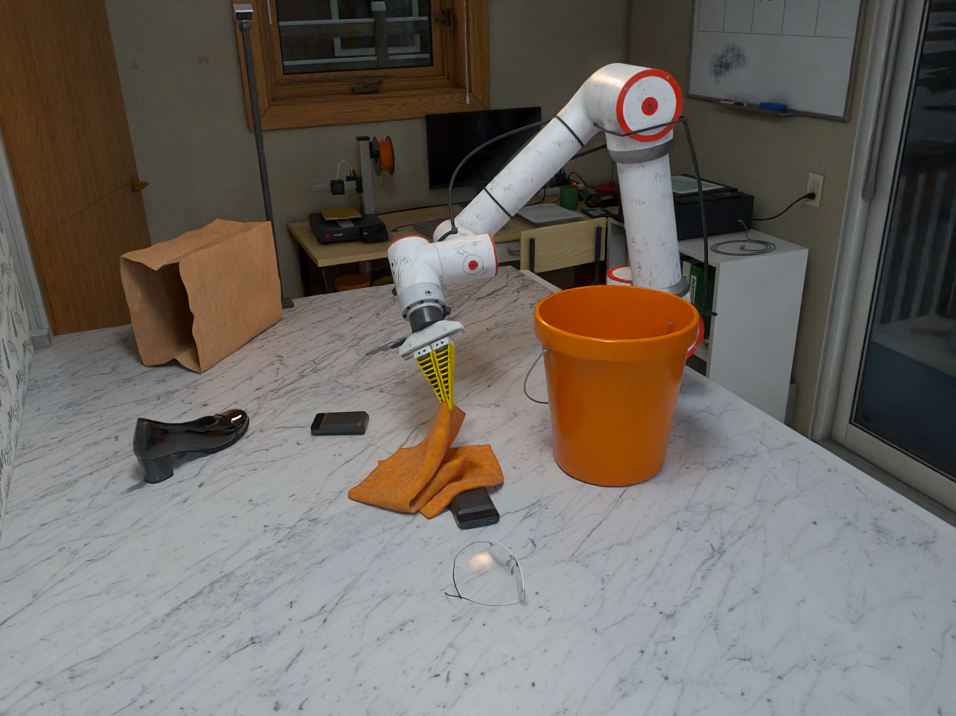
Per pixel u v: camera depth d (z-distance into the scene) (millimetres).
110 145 2911
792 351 3070
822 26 2774
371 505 1325
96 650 1041
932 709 922
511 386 1716
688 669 987
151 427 1369
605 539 1227
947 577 1127
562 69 3795
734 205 3067
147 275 1842
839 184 2843
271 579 1161
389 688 972
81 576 1178
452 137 3578
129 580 1167
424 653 1022
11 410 1551
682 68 3524
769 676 973
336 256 3078
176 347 1945
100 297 2778
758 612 1074
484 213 1543
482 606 1099
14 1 2290
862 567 1152
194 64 3206
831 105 2799
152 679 994
